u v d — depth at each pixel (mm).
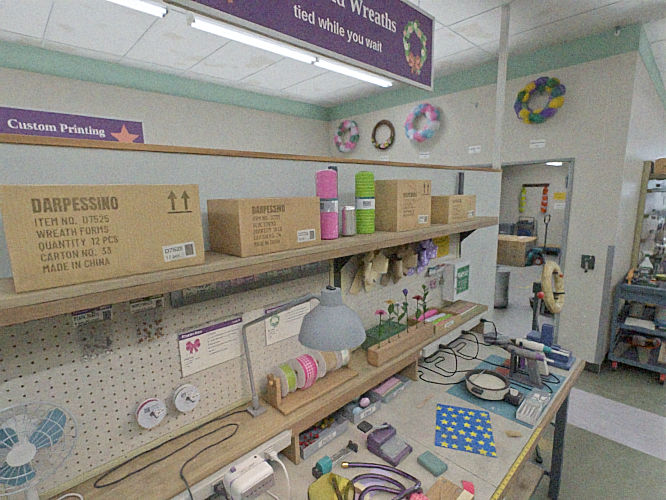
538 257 8280
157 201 791
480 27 2946
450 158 4254
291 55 3231
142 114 3774
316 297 875
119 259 752
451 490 1077
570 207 3435
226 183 1164
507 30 2619
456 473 1178
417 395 1630
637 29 2920
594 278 3374
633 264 4313
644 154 4096
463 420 1444
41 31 2842
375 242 1327
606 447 2488
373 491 1115
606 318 3371
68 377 883
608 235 3250
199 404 1140
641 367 3318
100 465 956
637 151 3625
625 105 3040
